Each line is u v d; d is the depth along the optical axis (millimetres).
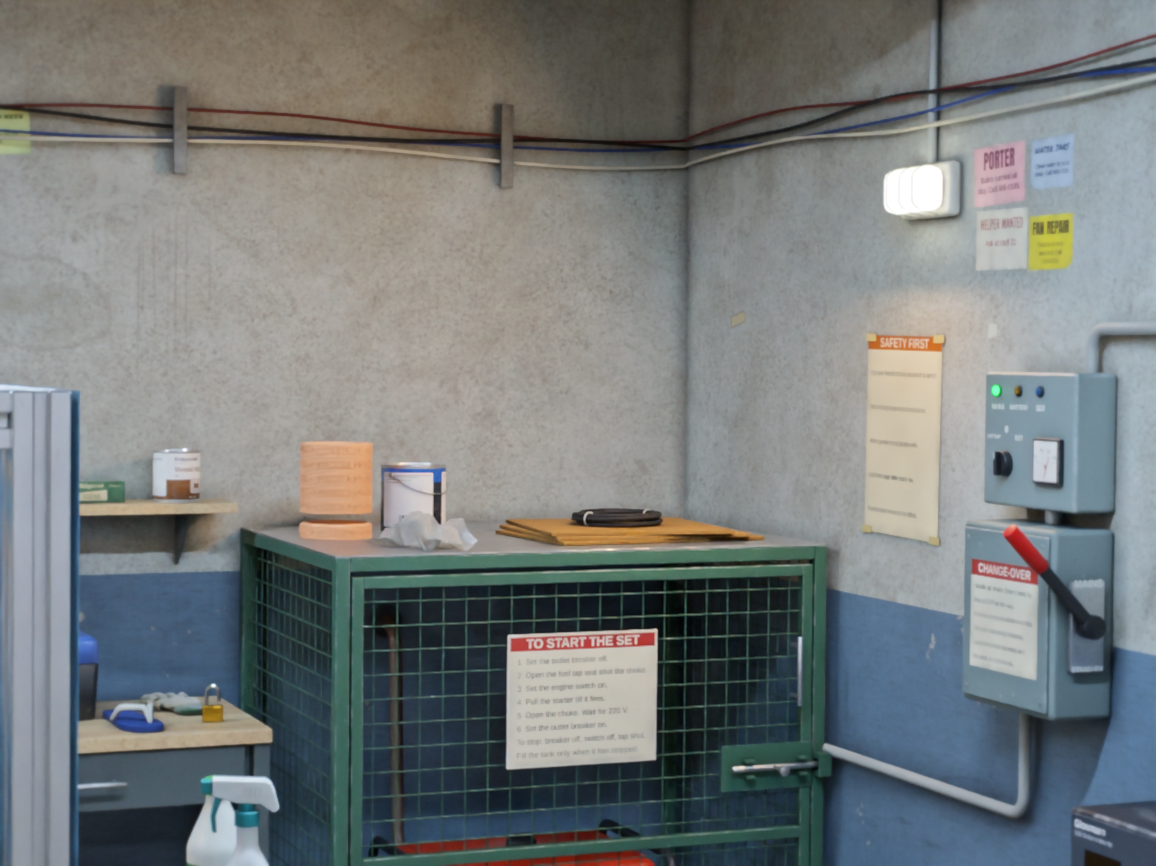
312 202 5362
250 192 5304
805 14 5146
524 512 5593
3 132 5084
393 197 5437
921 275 4681
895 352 4774
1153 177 3959
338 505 4954
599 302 5650
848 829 4973
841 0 4991
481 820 5577
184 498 5113
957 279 4553
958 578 4553
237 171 5291
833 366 5030
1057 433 4075
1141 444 3993
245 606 5290
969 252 4511
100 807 4719
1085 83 4146
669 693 5713
